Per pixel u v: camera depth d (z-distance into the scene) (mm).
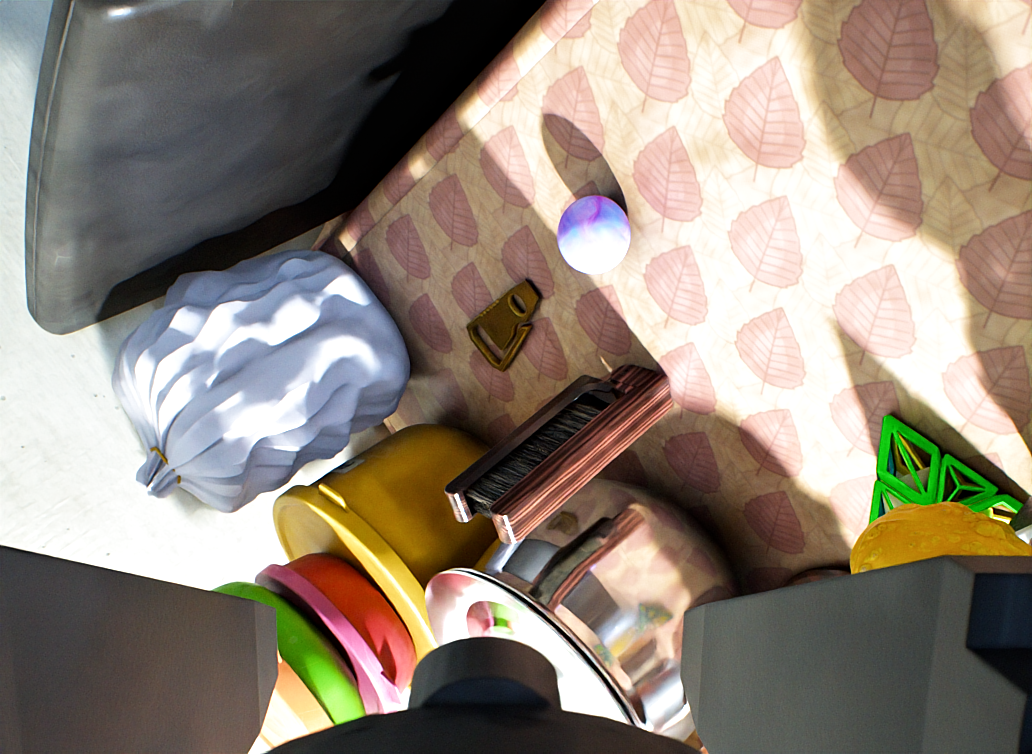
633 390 616
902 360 498
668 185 530
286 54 548
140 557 873
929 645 98
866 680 109
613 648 616
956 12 386
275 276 768
